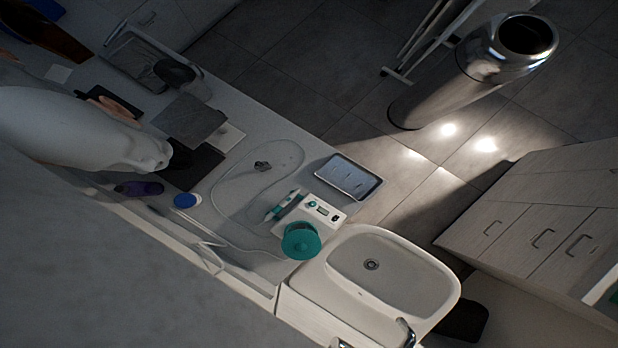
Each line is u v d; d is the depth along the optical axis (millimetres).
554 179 1122
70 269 56
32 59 667
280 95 1584
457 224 1392
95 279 58
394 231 1527
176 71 604
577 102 1584
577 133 1570
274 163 649
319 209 574
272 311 527
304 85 1590
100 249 68
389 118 1551
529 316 1033
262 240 635
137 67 665
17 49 669
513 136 1568
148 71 665
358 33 1613
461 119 1575
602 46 1609
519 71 797
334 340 464
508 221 1121
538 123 1574
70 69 664
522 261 907
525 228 1019
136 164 358
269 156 650
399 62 1600
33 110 255
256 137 653
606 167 969
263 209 641
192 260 534
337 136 1567
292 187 645
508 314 1102
